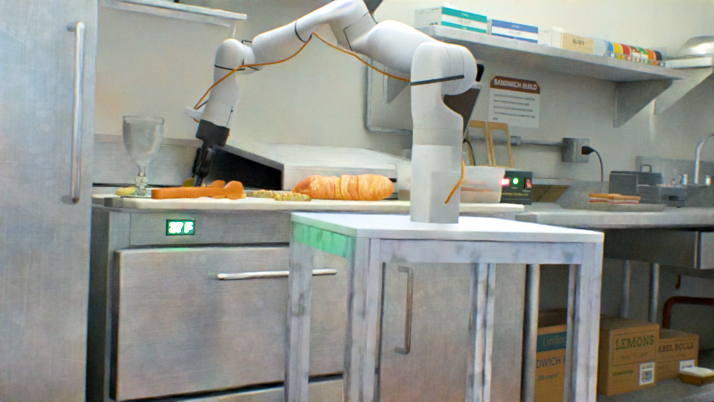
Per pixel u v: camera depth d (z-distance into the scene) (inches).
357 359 56.71
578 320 61.32
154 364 72.92
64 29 66.71
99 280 73.49
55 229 67.01
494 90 141.00
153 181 103.59
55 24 66.27
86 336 68.93
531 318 104.57
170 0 106.23
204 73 102.69
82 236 68.33
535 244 60.10
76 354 68.49
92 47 68.10
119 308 70.93
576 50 138.61
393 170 105.15
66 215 67.48
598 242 61.46
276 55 83.61
